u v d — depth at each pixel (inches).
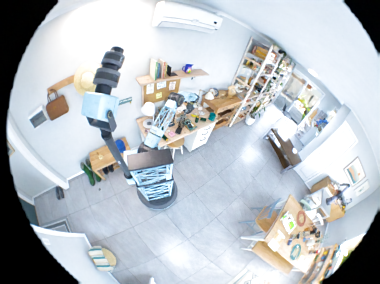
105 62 12.71
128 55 38.72
